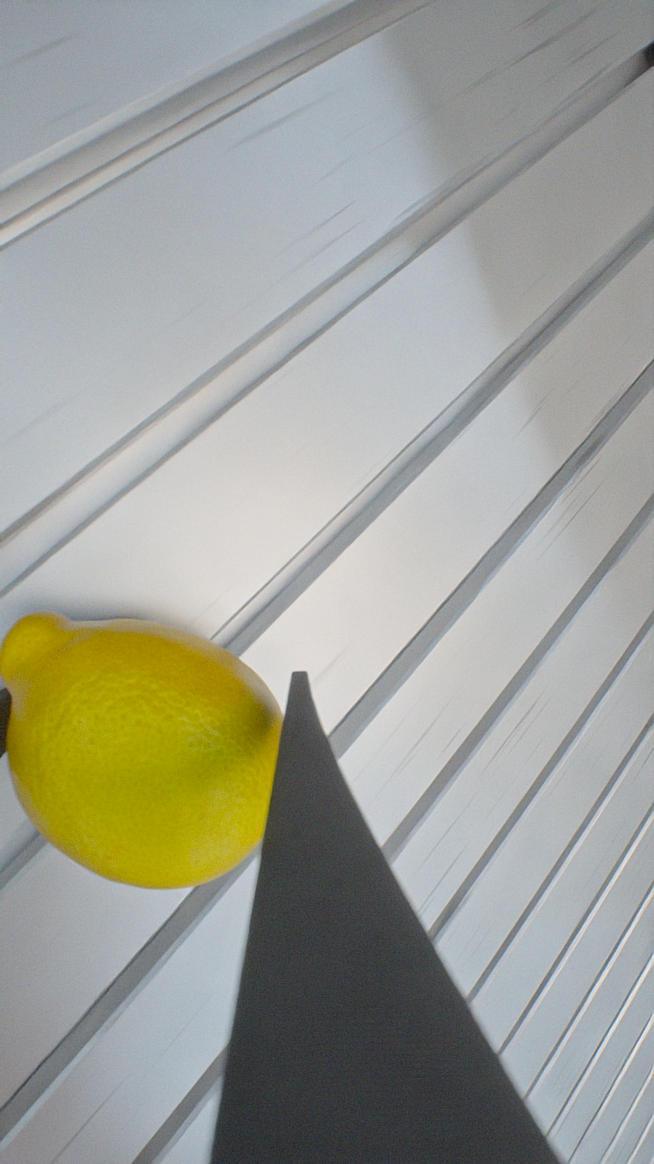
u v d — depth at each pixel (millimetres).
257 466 123
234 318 115
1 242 100
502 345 157
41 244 95
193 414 125
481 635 172
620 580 210
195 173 106
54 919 114
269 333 125
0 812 106
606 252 177
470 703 174
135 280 104
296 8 111
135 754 72
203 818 76
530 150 166
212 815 77
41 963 114
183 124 114
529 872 208
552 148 156
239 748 82
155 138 111
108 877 77
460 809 180
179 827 75
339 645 143
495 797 189
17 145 90
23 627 82
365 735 153
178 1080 137
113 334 103
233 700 86
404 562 150
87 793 71
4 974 111
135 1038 129
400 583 151
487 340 154
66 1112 122
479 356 153
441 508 154
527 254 157
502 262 152
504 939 207
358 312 130
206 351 113
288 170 116
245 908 140
